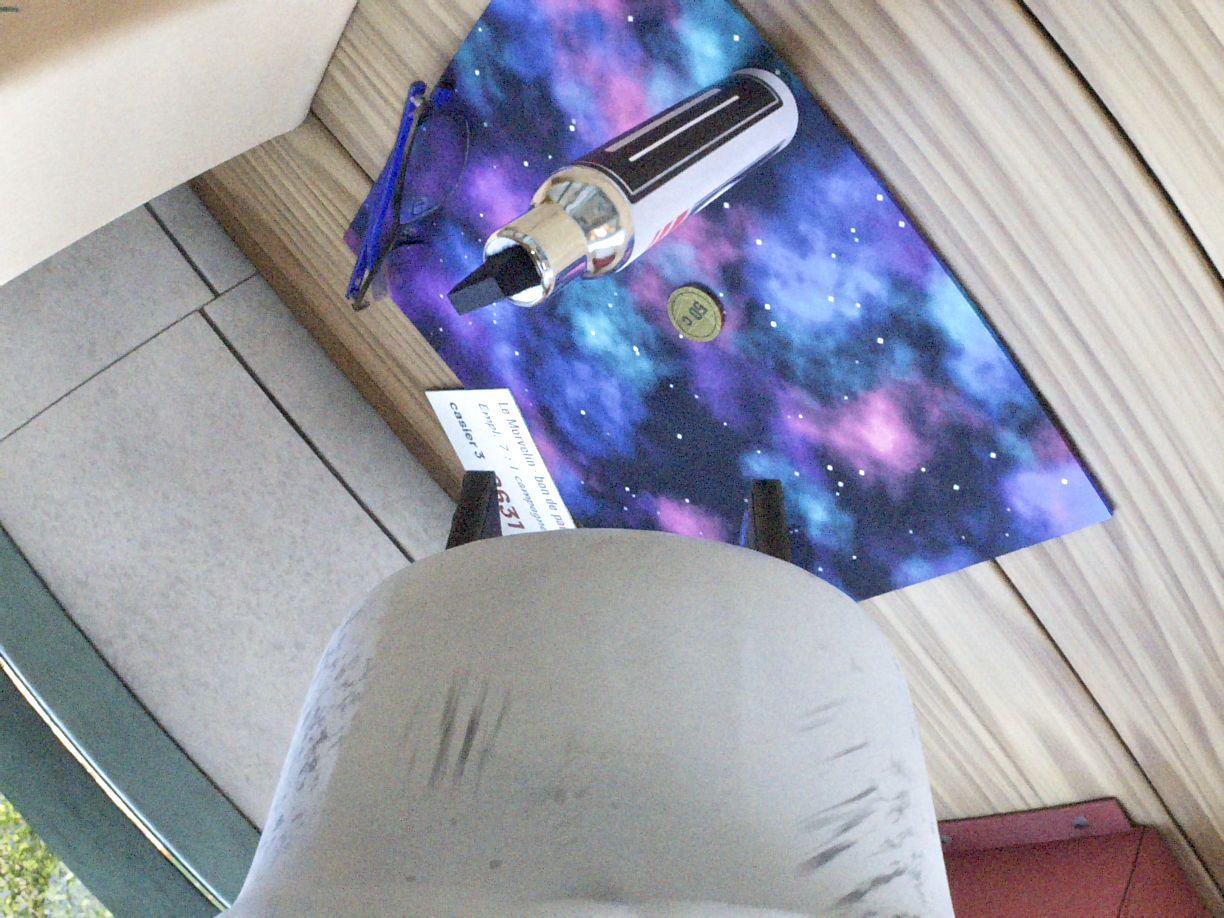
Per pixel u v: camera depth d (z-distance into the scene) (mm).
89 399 459
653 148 232
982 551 341
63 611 404
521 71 337
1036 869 403
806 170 295
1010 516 324
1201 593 293
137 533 450
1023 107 243
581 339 404
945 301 292
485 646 88
